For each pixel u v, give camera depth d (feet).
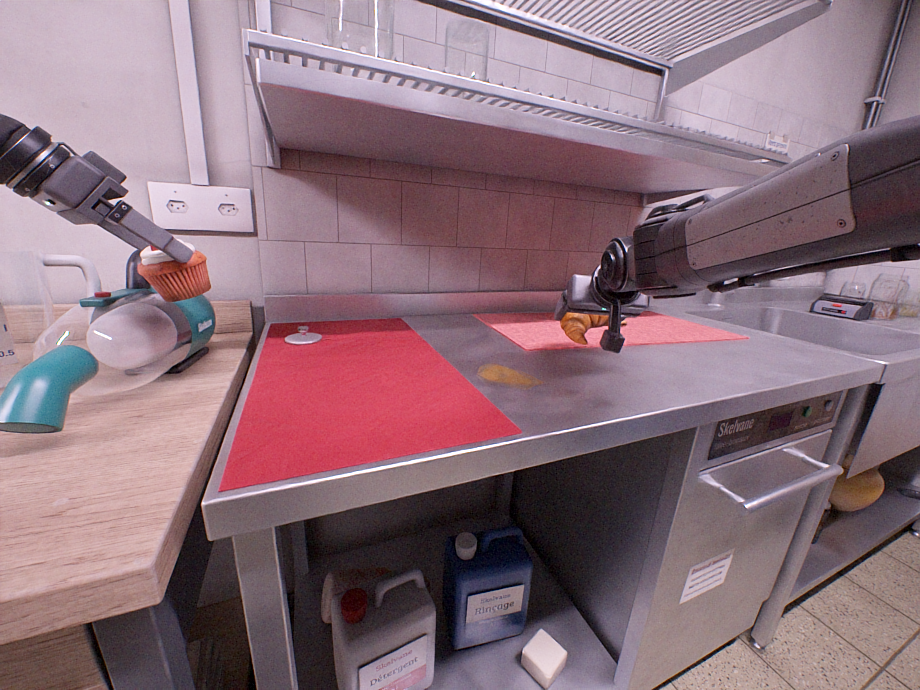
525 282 3.543
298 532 3.091
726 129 4.032
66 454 1.188
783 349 2.680
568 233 3.584
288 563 3.390
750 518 2.549
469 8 2.700
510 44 2.885
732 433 2.125
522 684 2.493
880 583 4.108
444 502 3.924
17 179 1.099
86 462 1.155
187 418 1.450
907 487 4.819
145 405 1.532
